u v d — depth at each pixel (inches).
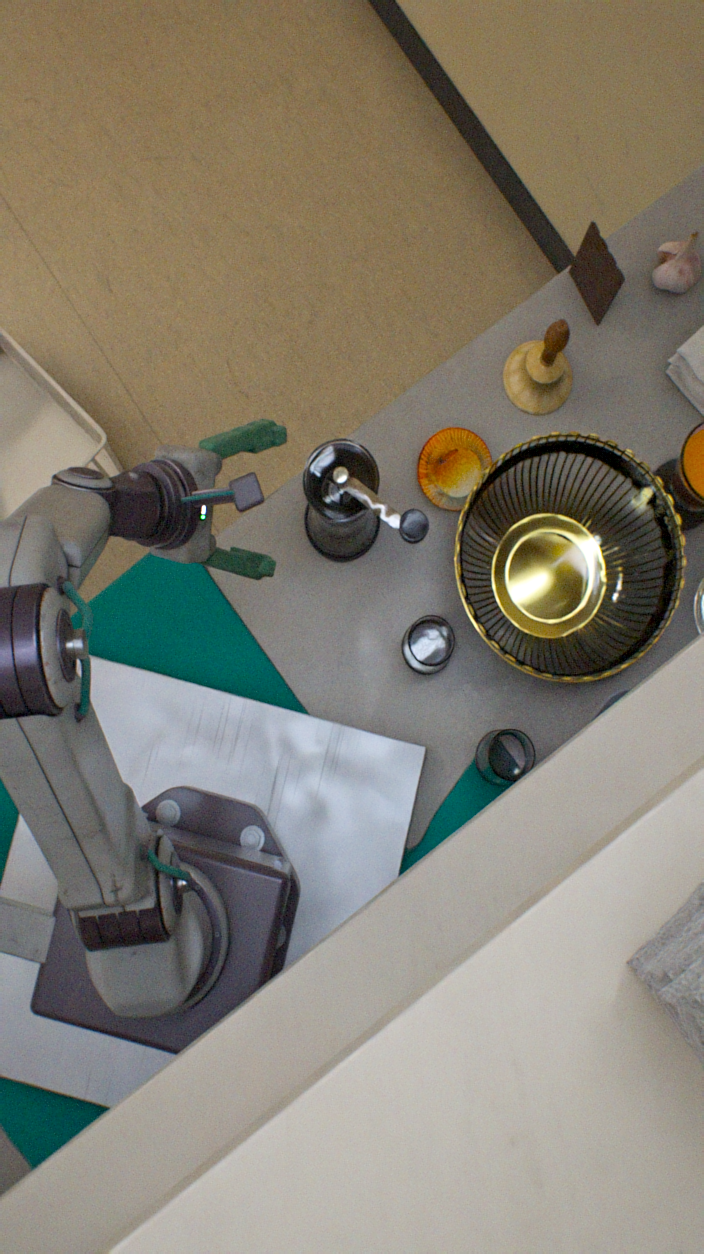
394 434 50.22
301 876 47.28
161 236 88.60
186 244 88.54
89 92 89.99
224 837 45.70
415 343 87.67
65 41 90.49
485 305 88.06
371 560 49.55
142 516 34.16
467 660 49.05
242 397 87.11
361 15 90.86
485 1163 16.77
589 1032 17.00
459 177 89.29
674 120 63.00
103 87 90.04
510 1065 16.94
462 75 83.86
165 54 90.39
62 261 88.33
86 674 25.19
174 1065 30.93
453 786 48.38
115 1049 46.43
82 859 28.23
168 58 90.36
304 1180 16.73
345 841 47.46
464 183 89.23
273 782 47.74
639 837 17.34
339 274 88.30
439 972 17.70
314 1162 16.77
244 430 38.20
